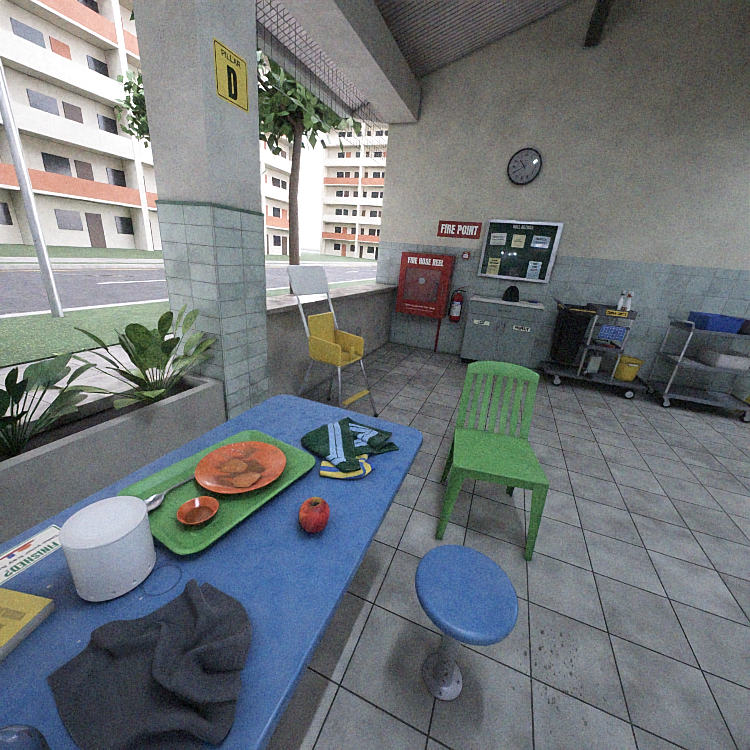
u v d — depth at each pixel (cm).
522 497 206.1
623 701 112.2
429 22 329.4
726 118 327.8
